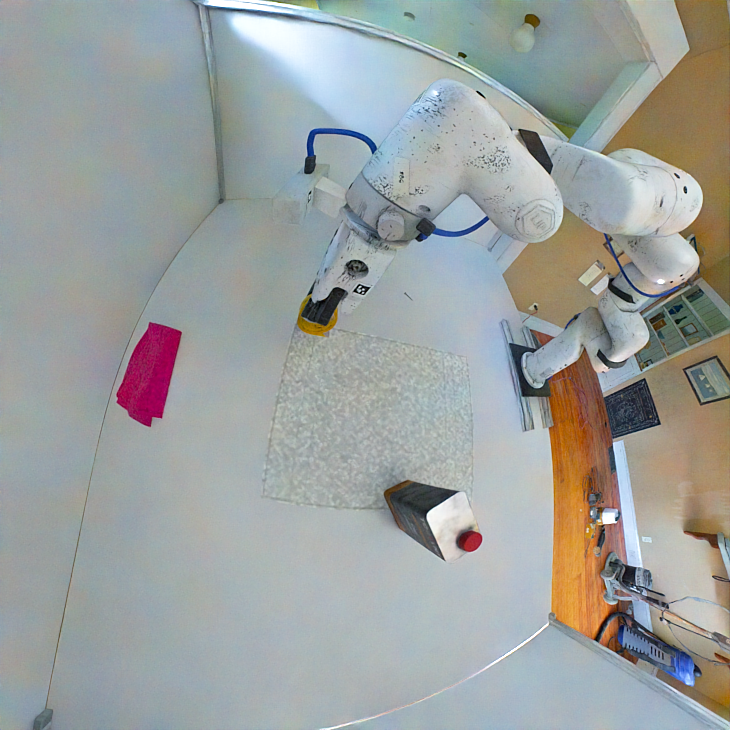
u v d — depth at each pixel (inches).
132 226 11.63
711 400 30.94
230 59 9.56
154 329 15.02
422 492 12.64
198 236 23.38
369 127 20.74
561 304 72.45
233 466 14.30
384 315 24.25
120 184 8.41
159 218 15.16
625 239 7.32
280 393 17.89
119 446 10.80
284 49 9.95
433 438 19.37
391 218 5.59
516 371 24.24
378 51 10.98
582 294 64.88
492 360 25.60
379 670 7.41
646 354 68.81
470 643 9.29
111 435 10.80
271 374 18.53
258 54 9.86
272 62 10.97
